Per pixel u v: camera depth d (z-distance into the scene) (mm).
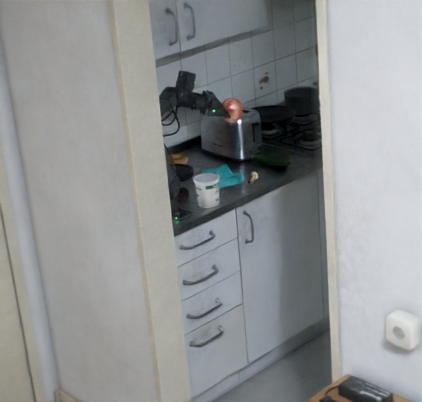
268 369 4476
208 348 4095
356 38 2526
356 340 2891
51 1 3430
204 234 3925
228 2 4065
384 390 2776
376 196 2653
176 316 3696
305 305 4491
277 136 4539
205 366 4107
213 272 3952
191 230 3868
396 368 2811
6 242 3979
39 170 3859
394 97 2501
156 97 3385
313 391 4288
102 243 3705
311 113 4739
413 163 2526
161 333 3661
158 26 3834
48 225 3948
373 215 2683
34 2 3506
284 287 4355
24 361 4179
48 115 3683
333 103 2654
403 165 2552
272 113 4727
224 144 4352
